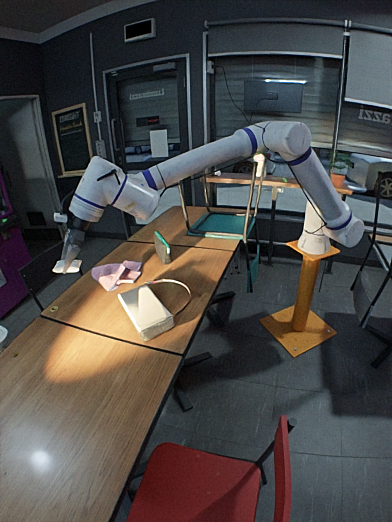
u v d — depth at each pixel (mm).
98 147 2421
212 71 1924
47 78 2018
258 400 1369
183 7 1532
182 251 1312
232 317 1968
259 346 1723
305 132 761
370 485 920
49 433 479
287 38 1592
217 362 1598
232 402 1355
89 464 439
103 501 376
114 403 586
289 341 1747
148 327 768
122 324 843
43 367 648
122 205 647
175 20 1614
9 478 356
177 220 1701
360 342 1741
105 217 3024
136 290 925
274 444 577
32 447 437
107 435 508
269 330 1838
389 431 1152
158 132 2334
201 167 832
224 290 2263
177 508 569
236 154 871
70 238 596
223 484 644
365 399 1344
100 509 360
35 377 612
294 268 2604
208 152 814
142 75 1981
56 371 644
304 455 1087
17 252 1851
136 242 1409
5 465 377
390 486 898
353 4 1305
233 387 1442
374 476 955
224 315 1985
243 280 2401
